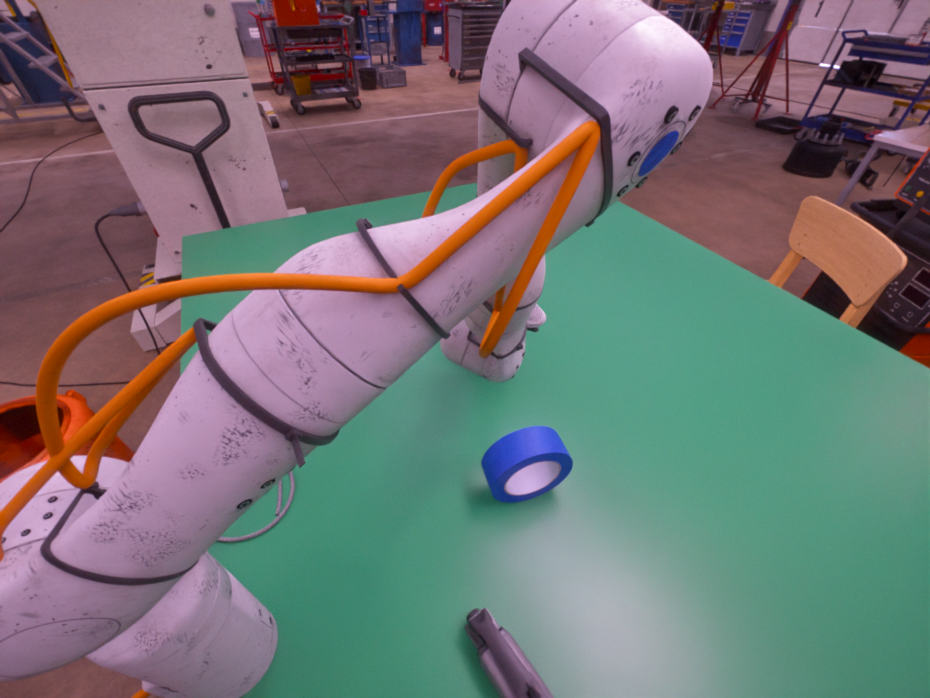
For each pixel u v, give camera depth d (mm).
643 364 792
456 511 574
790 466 631
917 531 558
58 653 225
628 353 815
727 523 565
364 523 561
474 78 7164
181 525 217
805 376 772
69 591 207
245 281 169
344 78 6281
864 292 1278
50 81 5547
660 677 441
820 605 492
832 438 669
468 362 488
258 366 198
